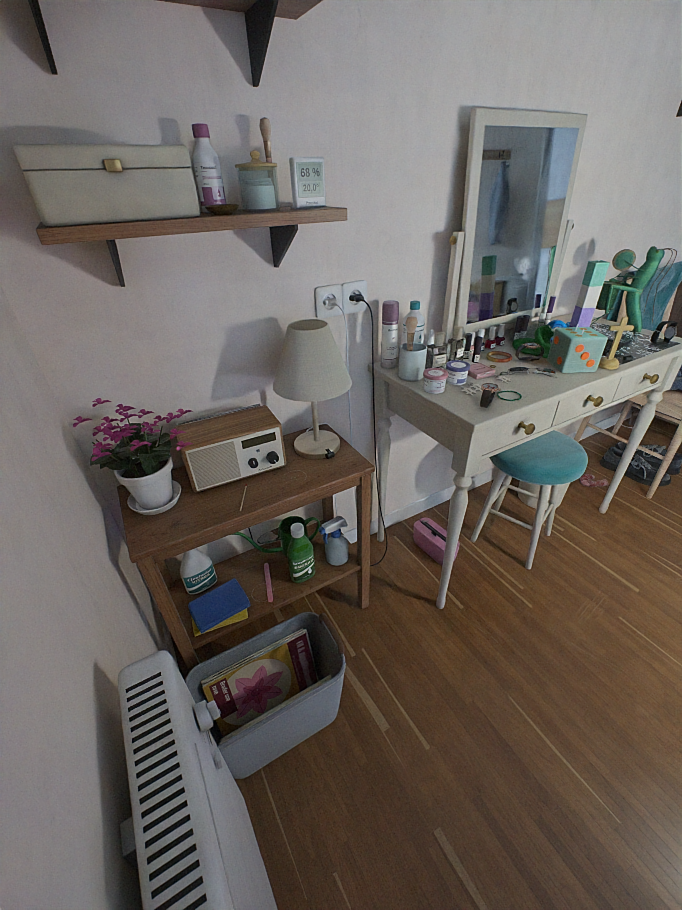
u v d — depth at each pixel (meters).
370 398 1.325
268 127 0.783
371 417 1.369
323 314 1.084
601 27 1.092
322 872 0.865
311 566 1.205
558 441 1.399
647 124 1.346
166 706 0.460
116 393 0.931
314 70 0.821
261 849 0.897
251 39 0.734
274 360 1.088
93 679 0.499
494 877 0.851
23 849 0.261
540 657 1.234
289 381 0.950
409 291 1.197
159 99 0.727
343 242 1.025
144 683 0.482
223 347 1.003
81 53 0.655
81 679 0.460
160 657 0.509
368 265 1.090
